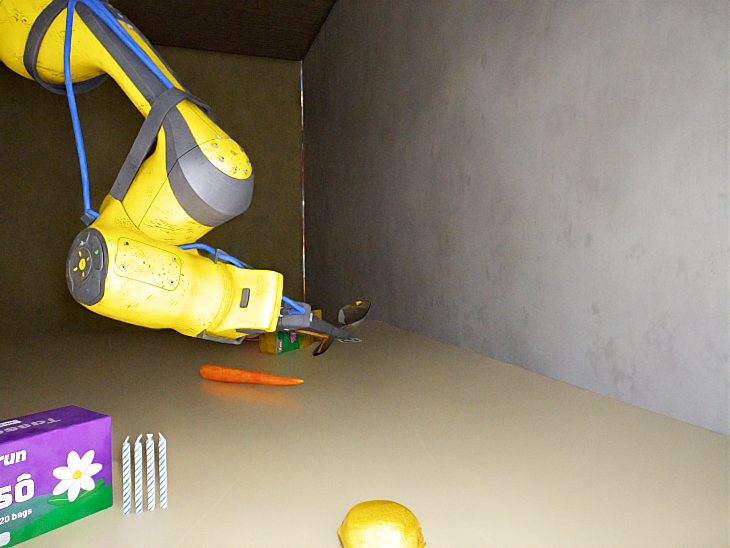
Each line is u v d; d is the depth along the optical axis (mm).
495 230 1486
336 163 3085
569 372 1204
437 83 1817
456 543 386
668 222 947
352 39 2745
